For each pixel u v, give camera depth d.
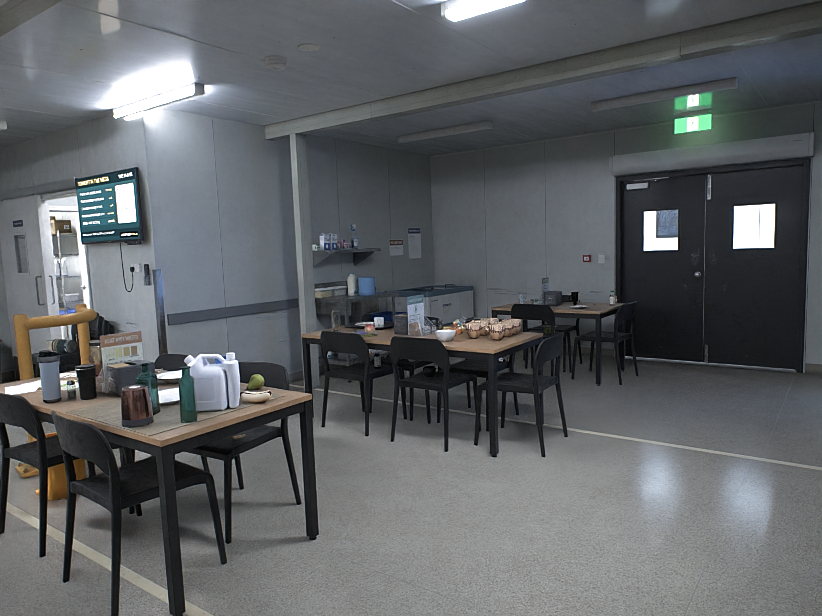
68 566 2.656
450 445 4.281
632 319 6.125
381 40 3.685
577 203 7.296
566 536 2.905
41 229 6.301
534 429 4.576
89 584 2.633
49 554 2.913
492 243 8.043
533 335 4.459
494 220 7.987
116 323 5.683
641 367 6.622
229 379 2.649
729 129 6.254
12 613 2.437
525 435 4.442
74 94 4.648
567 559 2.696
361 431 4.683
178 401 2.792
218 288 5.710
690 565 2.610
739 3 3.301
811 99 5.775
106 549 2.942
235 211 5.836
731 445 4.074
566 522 3.049
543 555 2.737
